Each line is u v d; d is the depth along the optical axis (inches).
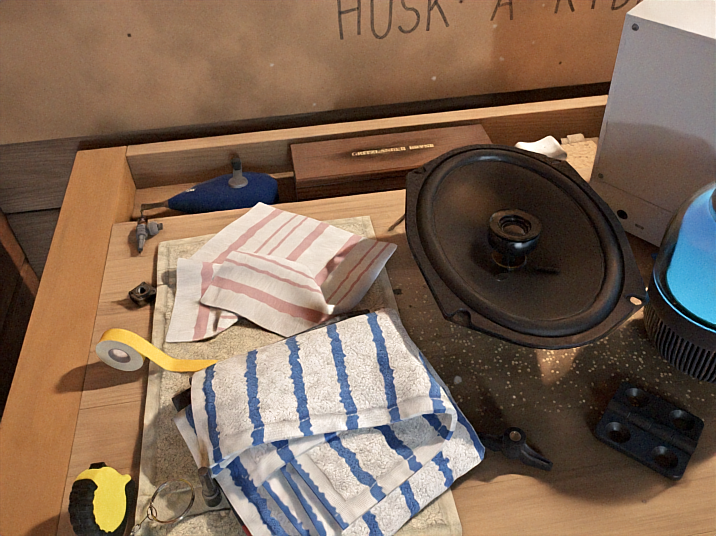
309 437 15.90
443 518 15.77
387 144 28.40
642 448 16.96
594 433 17.47
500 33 29.41
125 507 15.94
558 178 20.72
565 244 19.28
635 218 22.77
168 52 27.45
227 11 26.70
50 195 31.80
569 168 21.27
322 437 15.92
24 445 17.70
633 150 21.18
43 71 27.11
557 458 17.08
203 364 19.20
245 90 29.22
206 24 26.92
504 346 19.91
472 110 30.40
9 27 25.70
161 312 21.02
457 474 16.03
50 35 26.17
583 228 19.29
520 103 32.74
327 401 16.26
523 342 15.91
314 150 28.17
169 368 19.22
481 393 18.65
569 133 31.39
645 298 17.00
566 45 30.39
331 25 27.84
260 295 20.84
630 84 19.84
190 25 26.83
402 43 28.95
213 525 15.72
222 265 21.76
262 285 21.08
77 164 27.74
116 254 23.41
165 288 21.81
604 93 33.18
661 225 22.13
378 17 27.95
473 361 19.43
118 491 15.79
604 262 18.01
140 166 28.66
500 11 28.69
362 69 29.48
